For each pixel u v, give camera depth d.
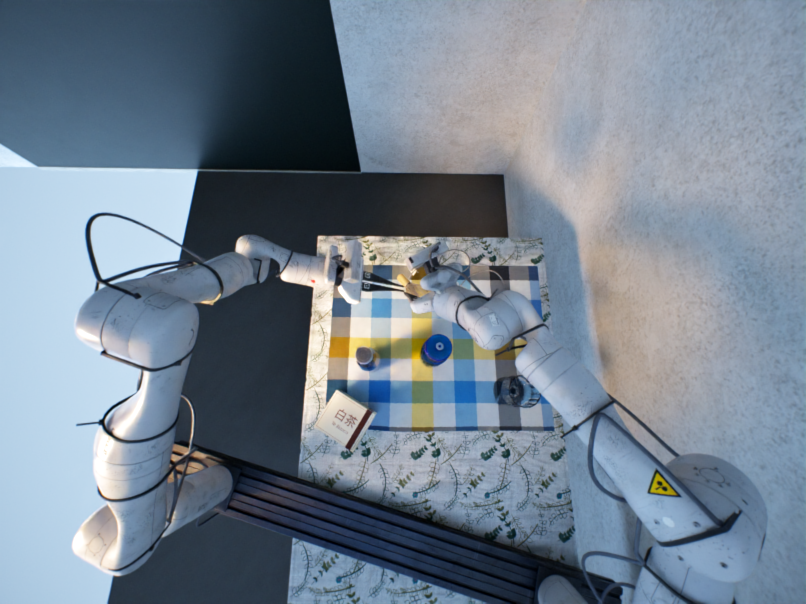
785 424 0.506
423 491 0.861
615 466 0.373
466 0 1.088
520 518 0.846
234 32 1.200
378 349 0.958
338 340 0.964
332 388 0.928
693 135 0.675
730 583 0.374
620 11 0.911
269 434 1.585
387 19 1.148
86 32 1.207
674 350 0.713
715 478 0.343
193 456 0.850
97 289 0.386
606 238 0.958
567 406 0.413
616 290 0.910
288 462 1.553
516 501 0.856
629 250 0.860
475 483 0.867
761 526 0.318
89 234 0.425
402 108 1.511
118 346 0.369
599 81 1.005
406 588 0.805
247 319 1.734
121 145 1.774
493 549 0.792
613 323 0.921
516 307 0.480
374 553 0.795
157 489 0.497
